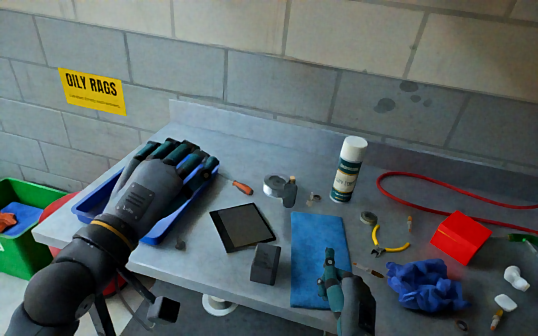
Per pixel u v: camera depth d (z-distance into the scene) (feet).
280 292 2.334
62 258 1.117
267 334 4.358
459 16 2.965
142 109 4.465
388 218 3.146
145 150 1.398
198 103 4.148
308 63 3.548
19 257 5.045
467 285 2.562
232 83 3.903
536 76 3.054
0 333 4.705
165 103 4.313
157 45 3.895
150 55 3.990
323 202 3.250
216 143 4.005
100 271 1.107
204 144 3.956
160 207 1.288
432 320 2.272
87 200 2.761
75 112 4.824
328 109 3.763
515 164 3.547
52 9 4.008
